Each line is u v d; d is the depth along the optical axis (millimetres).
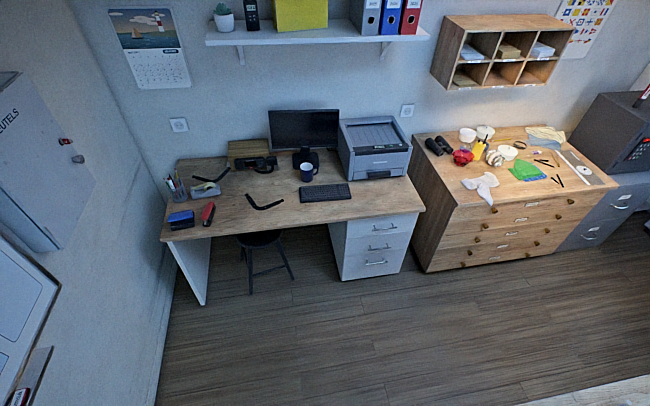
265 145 1928
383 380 1837
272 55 1661
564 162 2031
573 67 2061
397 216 1827
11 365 877
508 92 2104
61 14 1297
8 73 931
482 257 2254
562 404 961
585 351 2000
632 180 2076
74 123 1303
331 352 1935
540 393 1823
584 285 2338
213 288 2202
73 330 1161
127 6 1396
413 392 1800
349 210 1743
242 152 1870
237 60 1646
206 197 1769
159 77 1626
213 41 1322
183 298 2141
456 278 2336
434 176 1968
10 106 883
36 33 1141
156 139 1873
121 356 1457
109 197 1506
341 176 1940
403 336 2021
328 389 1794
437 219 1991
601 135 2060
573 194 1907
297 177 1917
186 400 1729
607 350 2010
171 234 1579
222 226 1628
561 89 2168
